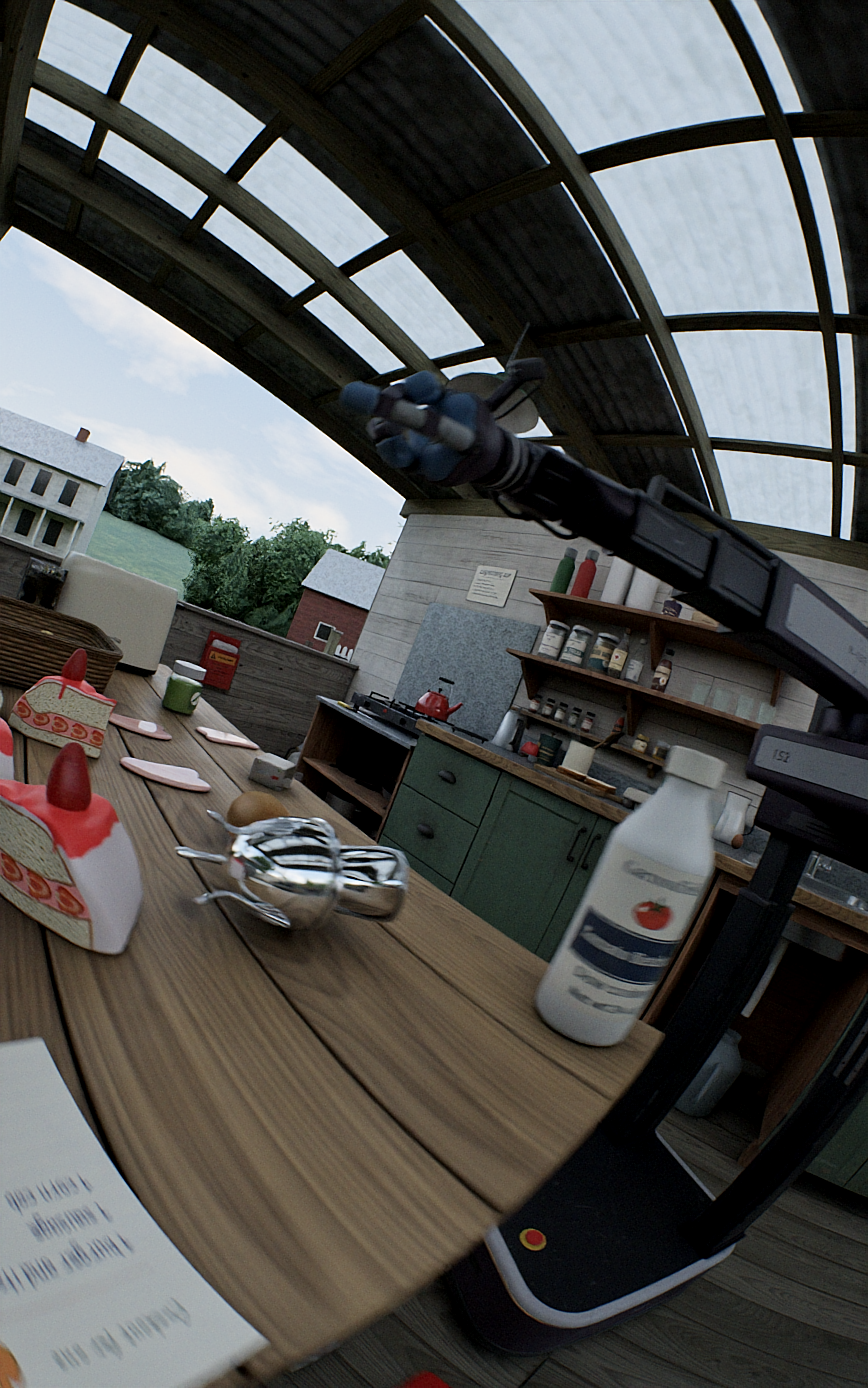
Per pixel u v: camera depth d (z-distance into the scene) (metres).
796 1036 1.335
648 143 0.671
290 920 0.280
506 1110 0.200
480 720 2.722
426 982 0.307
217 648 2.684
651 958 0.273
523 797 1.768
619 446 2.200
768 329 1.091
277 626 47.405
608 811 1.527
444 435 0.324
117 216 1.243
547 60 0.521
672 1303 0.454
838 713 0.561
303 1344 0.058
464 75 0.626
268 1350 0.052
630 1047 0.286
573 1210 0.576
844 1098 0.448
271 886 0.270
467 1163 0.158
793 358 1.165
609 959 0.278
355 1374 0.281
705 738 1.944
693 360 1.442
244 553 48.491
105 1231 0.070
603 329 1.466
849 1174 0.676
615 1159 0.727
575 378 1.849
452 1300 0.477
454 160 0.952
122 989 0.185
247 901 0.267
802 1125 0.482
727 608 0.505
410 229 1.185
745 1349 0.275
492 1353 0.355
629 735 2.158
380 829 2.204
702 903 1.304
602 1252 0.475
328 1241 0.102
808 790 0.548
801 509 1.868
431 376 0.316
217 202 1.160
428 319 1.826
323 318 2.008
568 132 0.742
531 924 1.622
